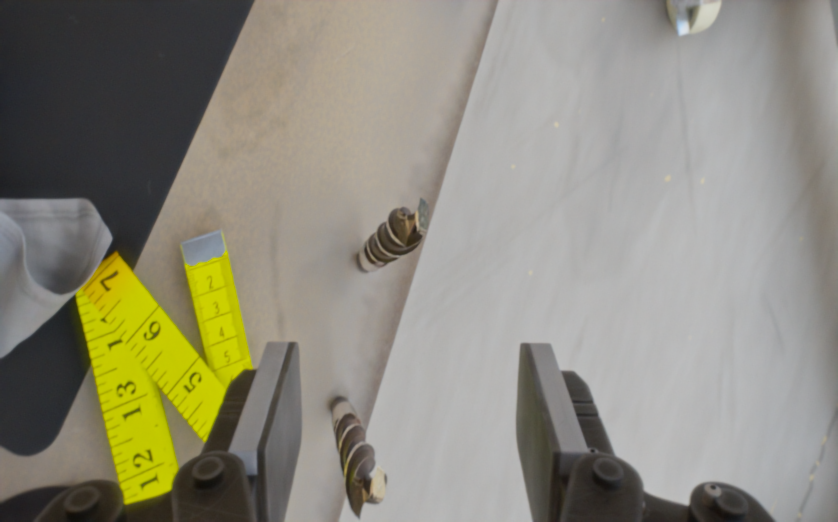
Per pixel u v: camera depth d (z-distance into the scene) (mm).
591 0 1256
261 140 334
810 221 1310
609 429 1221
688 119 1278
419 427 1163
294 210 335
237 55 334
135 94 321
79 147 316
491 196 1206
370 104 344
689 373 1253
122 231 317
